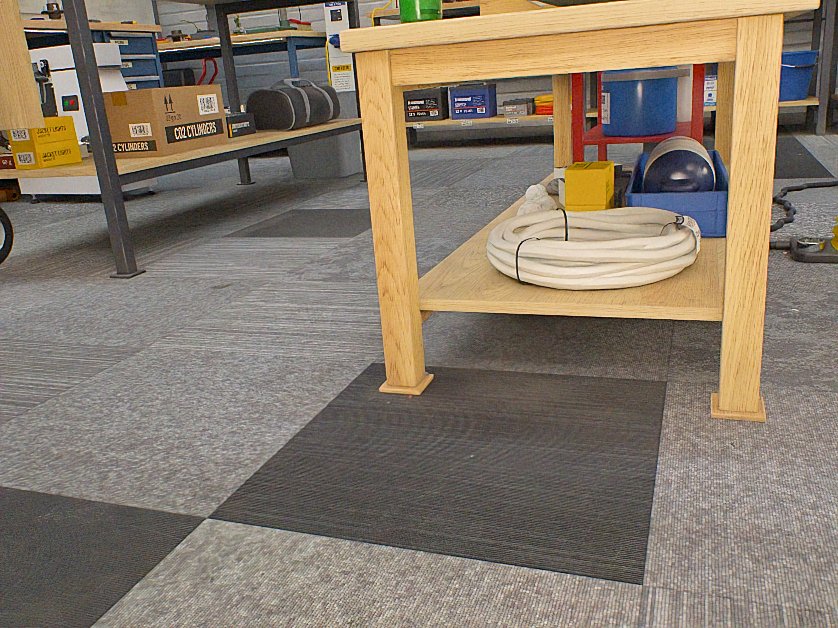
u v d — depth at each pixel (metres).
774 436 0.980
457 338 1.428
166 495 0.954
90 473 1.025
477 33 0.982
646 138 2.545
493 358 1.316
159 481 0.990
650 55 0.943
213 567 0.803
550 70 0.989
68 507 0.944
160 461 1.043
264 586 0.766
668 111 2.601
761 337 0.995
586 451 0.980
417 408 1.144
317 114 3.191
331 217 2.778
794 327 1.348
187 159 2.334
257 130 3.079
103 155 2.011
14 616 0.751
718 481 0.888
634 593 0.714
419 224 2.523
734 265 0.978
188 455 1.054
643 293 1.145
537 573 0.753
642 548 0.778
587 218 1.433
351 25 3.435
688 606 0.692
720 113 2.304
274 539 0.844
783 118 4.695
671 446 0.975
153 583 0.785
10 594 0.785
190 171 4.734
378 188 1.114
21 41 1.965
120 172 2.068
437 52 1.032
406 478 0.949
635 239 1.171
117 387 1.320
